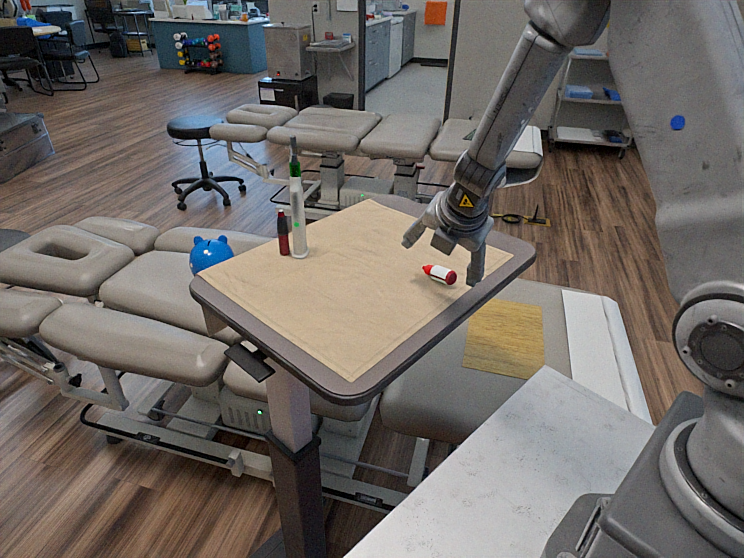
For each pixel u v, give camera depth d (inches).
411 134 106.40
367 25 226.28
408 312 27.98
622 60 13.53
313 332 26.32
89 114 213.84
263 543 49.87
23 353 79.26
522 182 101.02
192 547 52.72
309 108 125.65
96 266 59.21
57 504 56.81
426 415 40.37
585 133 174.12
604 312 52.42
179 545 52.89
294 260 32.94
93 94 249.21
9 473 60.26
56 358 73.37
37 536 53.57
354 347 25.29
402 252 34.05
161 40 310.32
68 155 165.49
